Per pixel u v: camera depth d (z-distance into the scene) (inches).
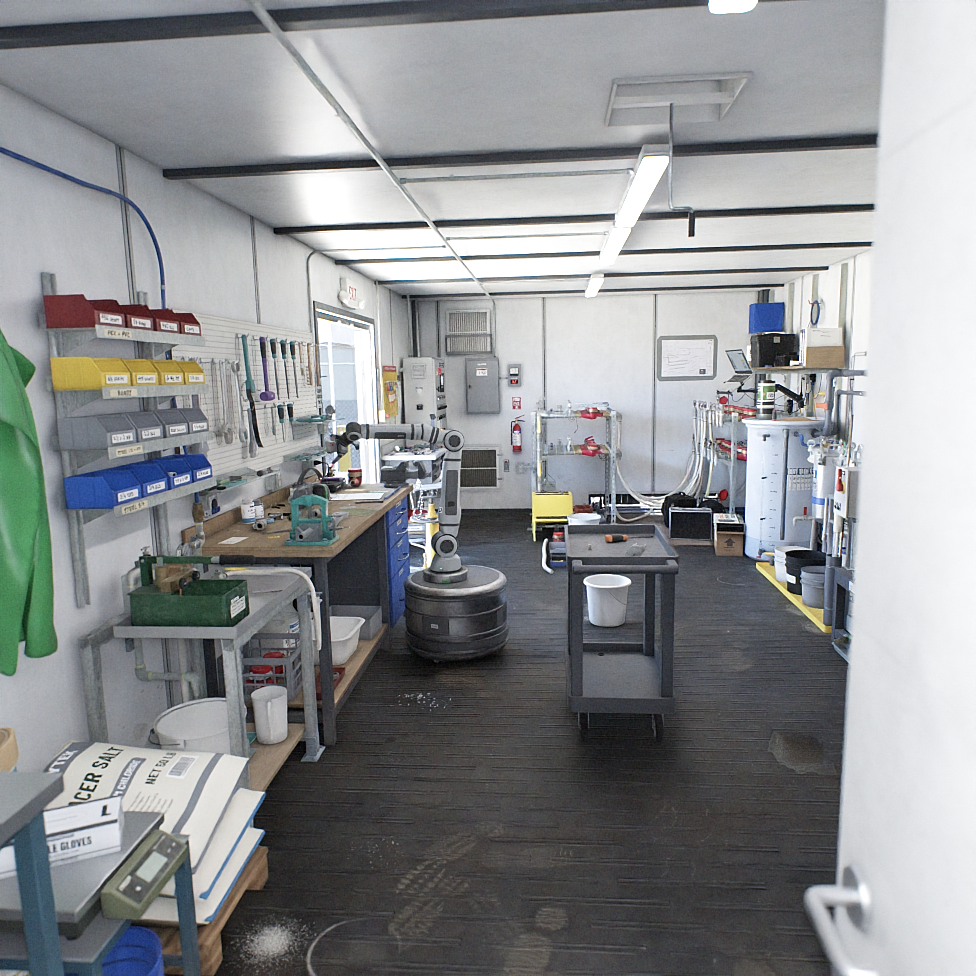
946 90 25.16
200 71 81.53
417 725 135.23
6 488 78.30
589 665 143.03
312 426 188.59
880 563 30.64
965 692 24.16
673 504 292.93
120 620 101.21
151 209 115.22
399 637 181.22
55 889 62.64
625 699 124.29
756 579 224.82
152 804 80.25
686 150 111.69
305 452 180.29
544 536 290.75
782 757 121.31
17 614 79.19
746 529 250.48
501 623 165.70
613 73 84.47
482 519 327.83
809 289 266.05
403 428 160.31
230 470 140.37
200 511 120.44
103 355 102.58
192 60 78.70
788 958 79.94
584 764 120.51
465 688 150.81
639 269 245.66
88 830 66.28
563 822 105.04
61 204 94.02
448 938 83.81
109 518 103.67
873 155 119.34
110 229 104.44
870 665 31.70
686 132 105.87
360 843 101.27
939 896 25.92
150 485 99.95
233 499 143.98
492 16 67.98
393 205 146.91
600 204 149.87
